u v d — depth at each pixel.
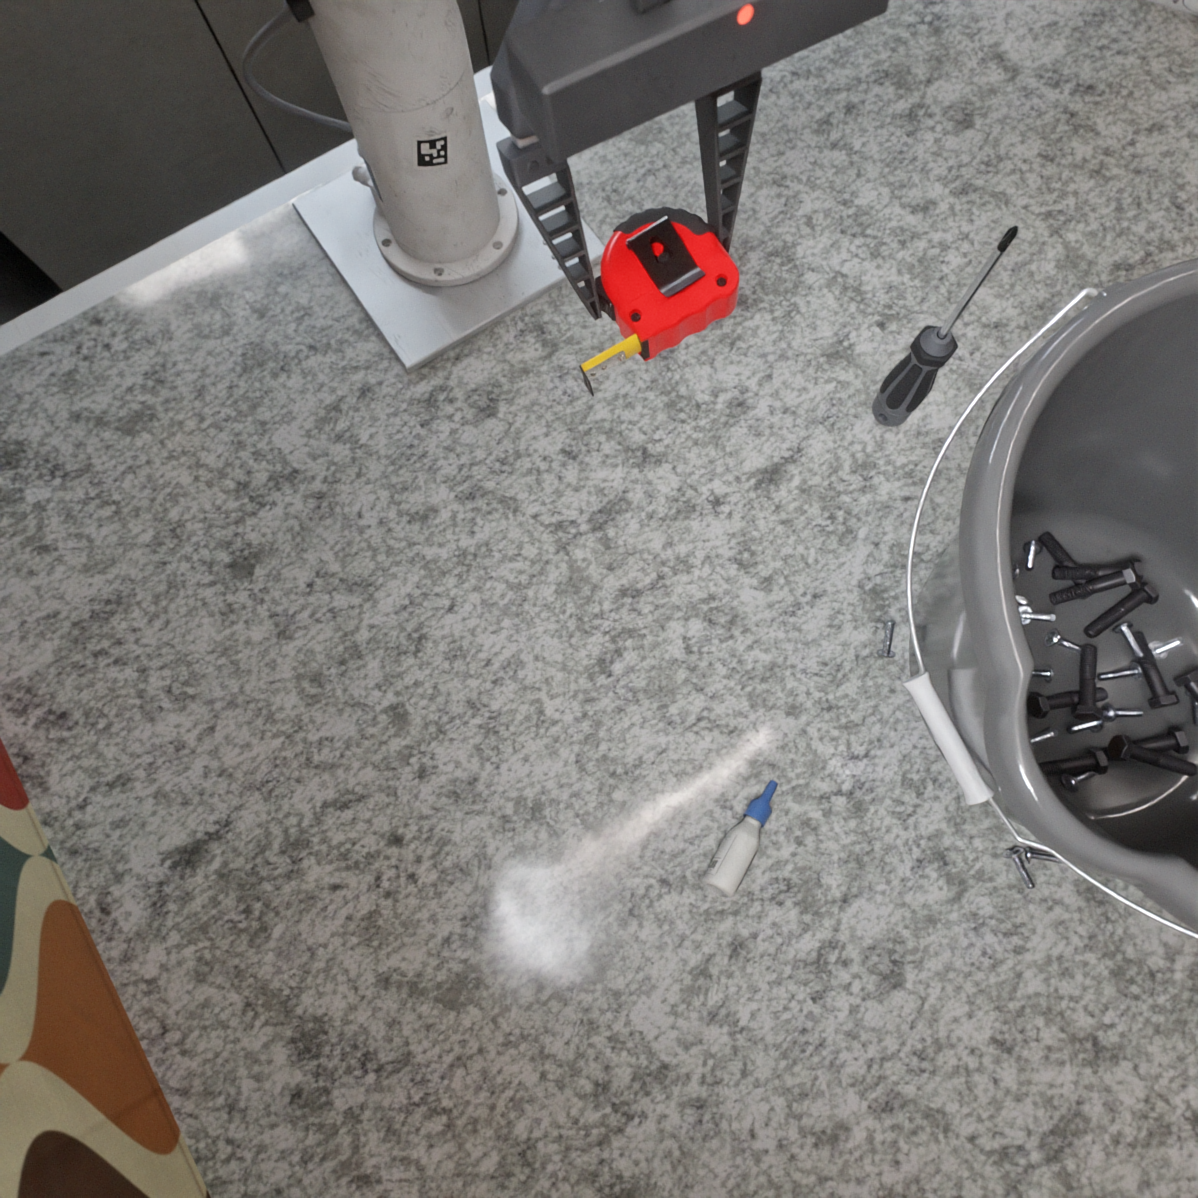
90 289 0.669
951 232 0.668
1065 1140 0.486
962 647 0.414
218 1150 0.492
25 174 1.044
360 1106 0.497
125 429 0.629
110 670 0.576
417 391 0.634
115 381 0.641
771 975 0.514
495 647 0.576
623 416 0.625
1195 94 0.703
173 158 1.140
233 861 0.538
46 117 1.004
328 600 0.588
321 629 0.582
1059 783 0.539
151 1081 0.498
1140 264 0.656
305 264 0.669
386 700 0.567
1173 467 0.511
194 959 0.522
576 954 0.519
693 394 0.630
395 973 0.518
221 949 0.523
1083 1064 0.497
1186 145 0.688
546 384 0.634
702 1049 0.503
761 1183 0.482
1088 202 0.674
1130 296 0.367
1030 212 0.672
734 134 0.356
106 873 0.538
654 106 0.241
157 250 0.679
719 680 0.567
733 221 0.380
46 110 0.997
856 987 0.511
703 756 0.553
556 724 0.560
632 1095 0.496
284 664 0.575
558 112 0.227
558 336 0.646
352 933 0.525
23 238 1.110
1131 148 0.688
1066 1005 0.506
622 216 0.677
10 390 0.640
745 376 0.633
